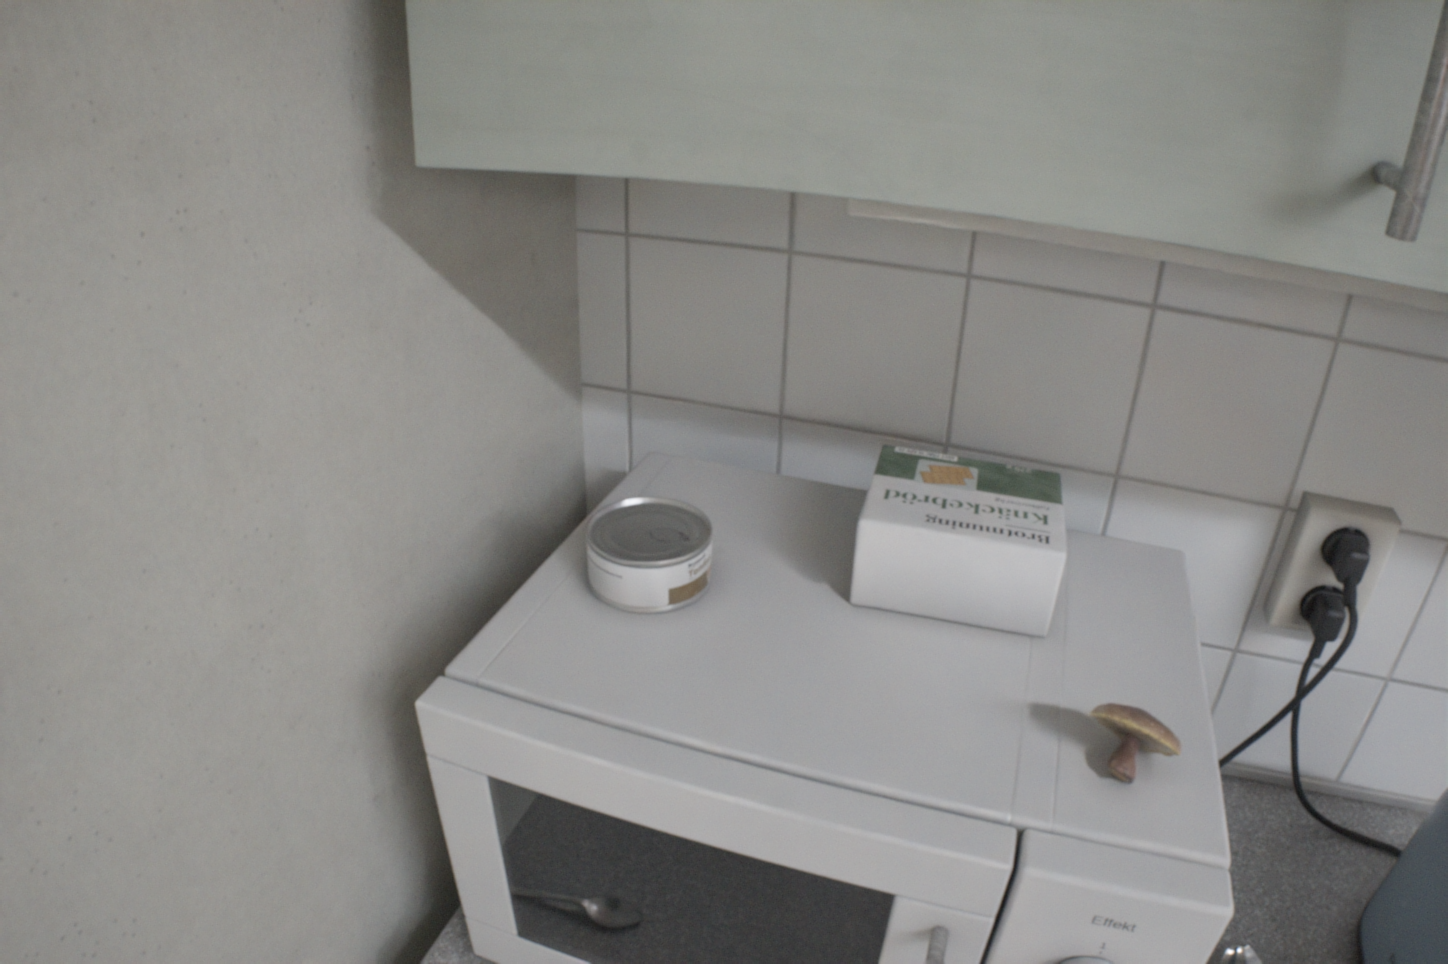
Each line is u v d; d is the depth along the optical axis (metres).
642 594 0.599
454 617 0.742
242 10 0.417
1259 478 0.716
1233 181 0.354
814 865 0.473
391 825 0.692
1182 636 0.595
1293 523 0.719
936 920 0.464
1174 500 0.750
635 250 0.812
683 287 0.813
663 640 0.583
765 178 0.422
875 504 0.608
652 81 0.417
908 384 0.786
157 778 0.455
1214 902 0.406
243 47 0.424
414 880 0.736
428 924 0.769
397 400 0.619
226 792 0.509
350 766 0.630
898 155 0.397
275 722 0.546
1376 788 0.800
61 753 0.393
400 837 0.707
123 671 0.425
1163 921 0.416
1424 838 0.599
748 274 0.788
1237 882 0.724
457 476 0.711
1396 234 0.305
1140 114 0.355
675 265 0.806
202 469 0.460
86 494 0.390
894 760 0.494
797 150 0.411
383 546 0.633
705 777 0.483
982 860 0.435
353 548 0.600
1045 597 0.578
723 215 0.772
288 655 0.551
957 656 0.575
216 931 0.511
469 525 0.741
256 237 0.465
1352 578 0.659
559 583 0.634
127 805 0.436
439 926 0.788
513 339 0.754
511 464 0.790
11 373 0.343
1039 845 0.442
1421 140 0.288
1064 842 0.444
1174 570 0.668
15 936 0.373
